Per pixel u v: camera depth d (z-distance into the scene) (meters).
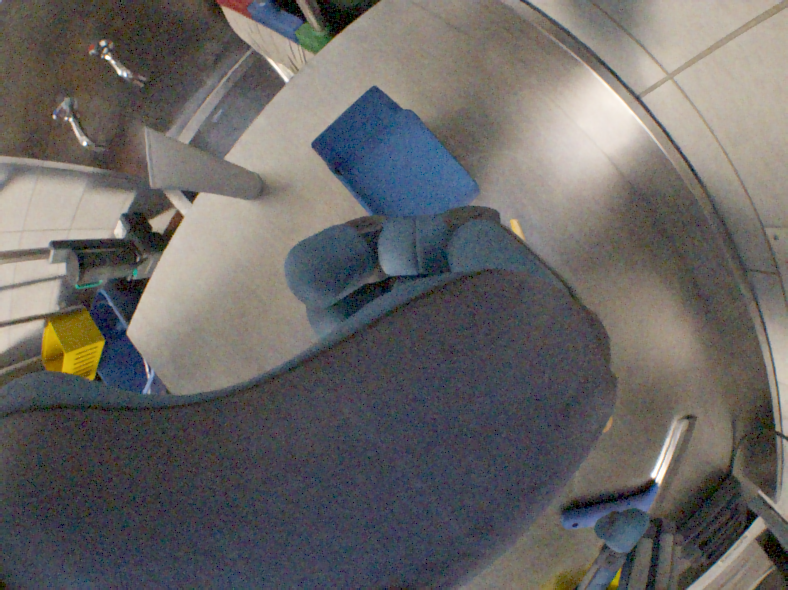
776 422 0.195
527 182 0.273
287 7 0.506
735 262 0.185
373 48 0.265
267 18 0.444
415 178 0.249
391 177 0.249
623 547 0.088
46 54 0.212
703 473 0.295
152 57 0.512
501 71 0.258
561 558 0.330
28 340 0.625
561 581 0.338
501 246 0.052
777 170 0.094
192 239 0.307
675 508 0.306
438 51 0.260
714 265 0.213
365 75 0.270
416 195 0.252
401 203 0.254
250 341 0.316
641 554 0.087
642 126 0.183
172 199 0.874
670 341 0.278
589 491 0.310
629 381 0.288
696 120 0.145
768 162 0.099
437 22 0.255
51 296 0.684
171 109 0.724
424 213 0.252
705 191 0.191
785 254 0.122
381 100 0.256
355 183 0.249
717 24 0.063
